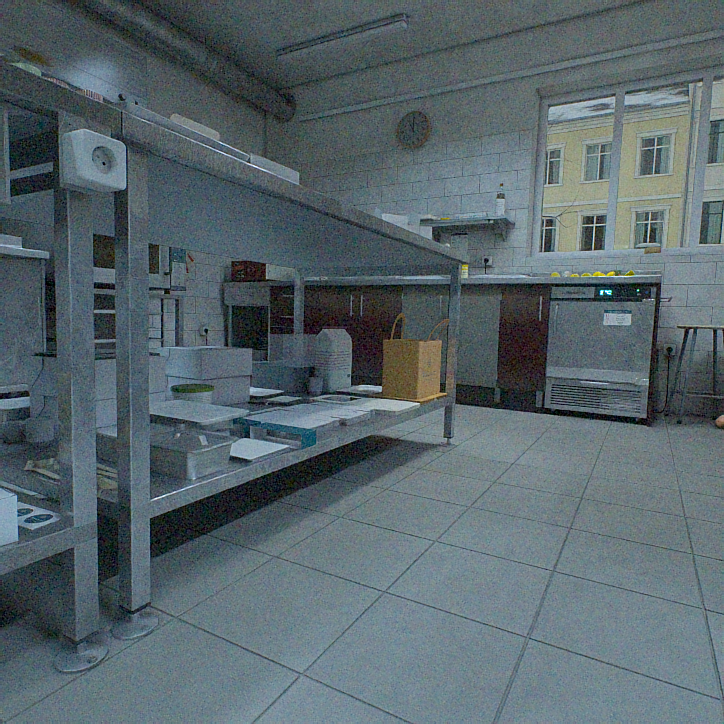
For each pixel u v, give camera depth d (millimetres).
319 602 1041
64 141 716
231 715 738
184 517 1457
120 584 922
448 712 757
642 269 3590
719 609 1062
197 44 3912
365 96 4573
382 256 2155
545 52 3818
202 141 953
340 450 2263
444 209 4273
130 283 861
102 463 1146
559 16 3700
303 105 4904
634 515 1584
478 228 4142
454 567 1208
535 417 3236
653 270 3545
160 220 1492
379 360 3907
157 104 4041
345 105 4679
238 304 4680
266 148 5154
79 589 819
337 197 4776
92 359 811
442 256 2110
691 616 1032
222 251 2157
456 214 4100
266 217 1398
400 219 2536
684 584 1162
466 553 1284
